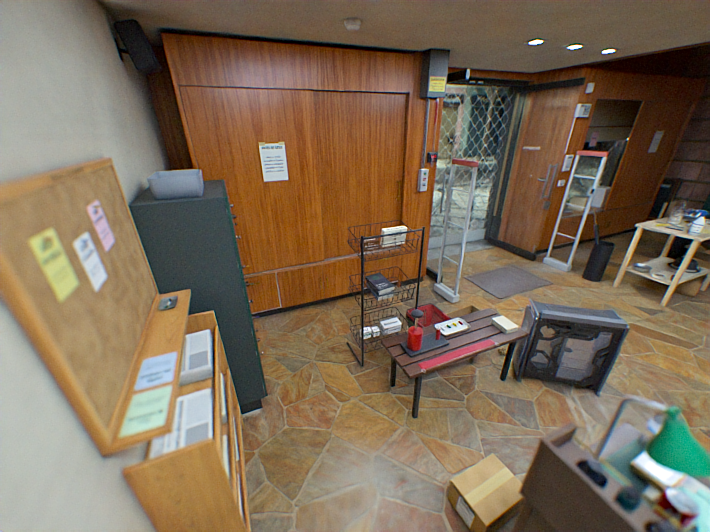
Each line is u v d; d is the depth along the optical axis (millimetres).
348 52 2411
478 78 3640
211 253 1536
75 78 1055
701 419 1977
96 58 1314
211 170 2370
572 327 2022
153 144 2140
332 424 1983
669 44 2532
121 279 1047
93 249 884
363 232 3193
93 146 1091
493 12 1758
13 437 512
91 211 921
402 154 3008
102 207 1011
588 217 4642
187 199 1417
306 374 2386
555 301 3322
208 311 1559
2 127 639
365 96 2642
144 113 2052
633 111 5077
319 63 2361
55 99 886
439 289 3469
